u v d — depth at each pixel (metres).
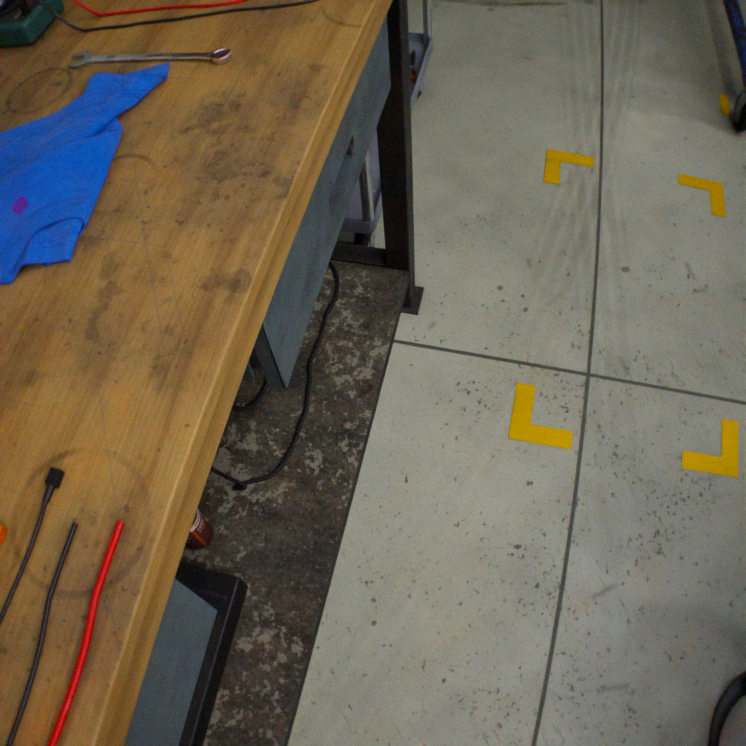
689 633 1.189
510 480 1.372
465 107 1.924
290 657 1.094
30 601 0.405
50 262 0.540
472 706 1.161
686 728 1.099
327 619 1.257
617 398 1.445
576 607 1.237
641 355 1.493
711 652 1.165
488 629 1.230
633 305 1.559
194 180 0.577
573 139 1.840
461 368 1.504
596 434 1.408
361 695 1.183
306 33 0.679
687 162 1.785
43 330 0.510
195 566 1.113
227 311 0.506
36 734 0.361
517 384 1.475
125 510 0.434
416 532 1.332
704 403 1.425
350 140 0.821
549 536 1.310
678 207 1.703
